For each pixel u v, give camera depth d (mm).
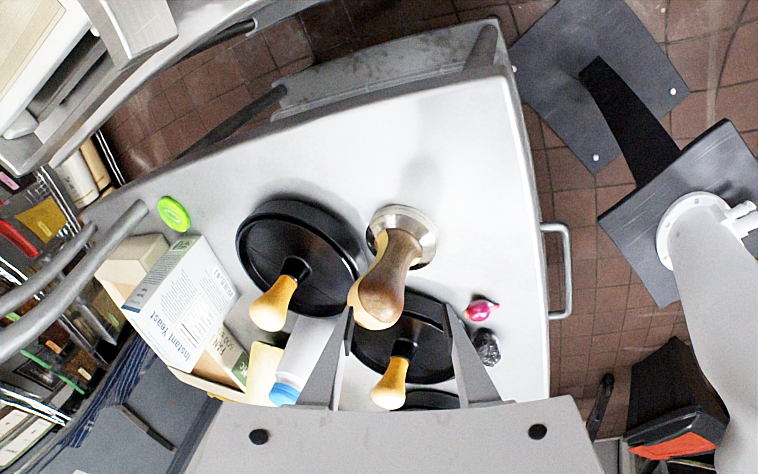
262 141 298
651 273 428
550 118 1044
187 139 1552
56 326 1254
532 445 93
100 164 1563
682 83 787
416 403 445
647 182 363
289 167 307
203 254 402
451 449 96
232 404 114
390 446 99
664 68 786
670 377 1273
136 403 2053
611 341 1541
